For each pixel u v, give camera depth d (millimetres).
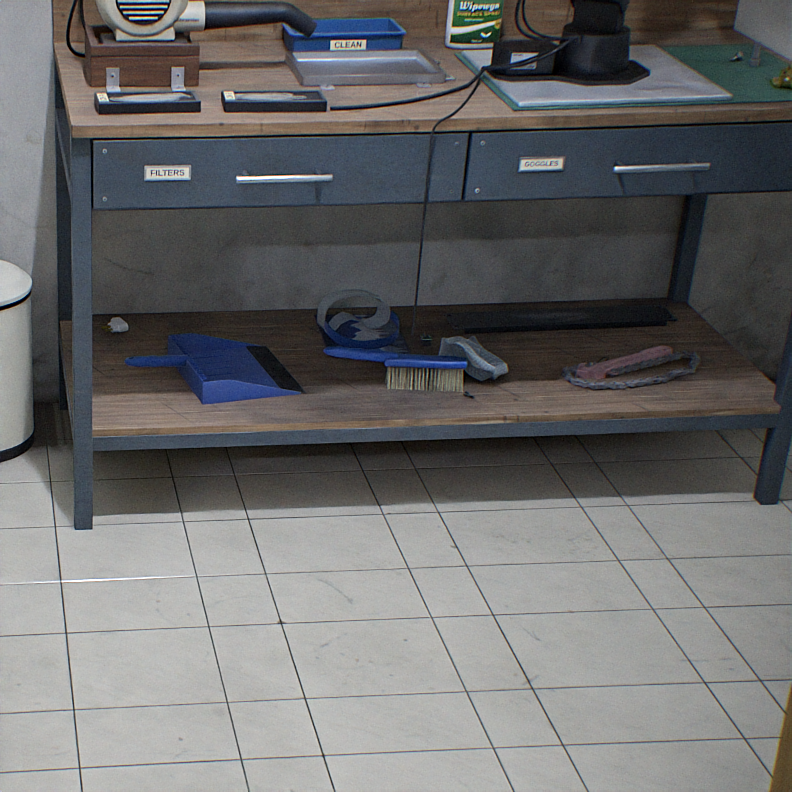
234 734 2825
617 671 3014
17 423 3687
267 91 3182
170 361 3514
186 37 3394
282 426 3376
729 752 2813
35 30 3585
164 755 2768
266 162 3108
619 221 3925
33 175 3724
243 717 2866
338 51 3461
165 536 3415
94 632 3093
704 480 3674
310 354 3686
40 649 3041
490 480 3658
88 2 3553
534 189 3190
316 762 2760
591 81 3255
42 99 3652
